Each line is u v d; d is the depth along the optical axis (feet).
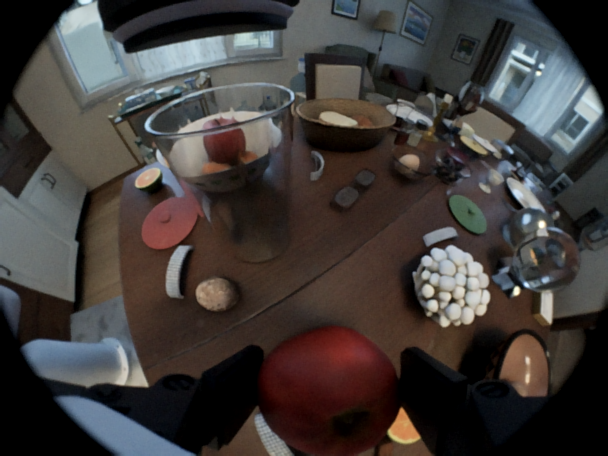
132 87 3.045
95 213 3.520
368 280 0.700
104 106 2.766
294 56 5.013
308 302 0.637
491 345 0.466
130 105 2.680
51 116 1.786
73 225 2.636
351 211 0.926
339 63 2.168
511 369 0.320
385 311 0.617
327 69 2.113
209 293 0.526
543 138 5.145
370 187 1.052
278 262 0.734
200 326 0.540
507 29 3.406
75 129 2.501
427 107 2.216
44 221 1.652
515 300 0.584
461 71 7.414
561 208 5.227
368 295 0.660
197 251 0.733
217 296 0.524
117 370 0.570
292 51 4.819
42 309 1.005
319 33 4.633
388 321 0.591
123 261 0.647
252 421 0.343
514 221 0.778
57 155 2.390
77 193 3.085
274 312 0.606
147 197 0.912
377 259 0.762
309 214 0.899
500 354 0.315
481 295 0.432
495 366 0.296
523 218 0.704
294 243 0.795
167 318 0.535
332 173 1.109
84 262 2.612
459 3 4.406
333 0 3.641
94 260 2.707
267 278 0.688
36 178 1.639
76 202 2.959
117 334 0.772
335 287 0.679
